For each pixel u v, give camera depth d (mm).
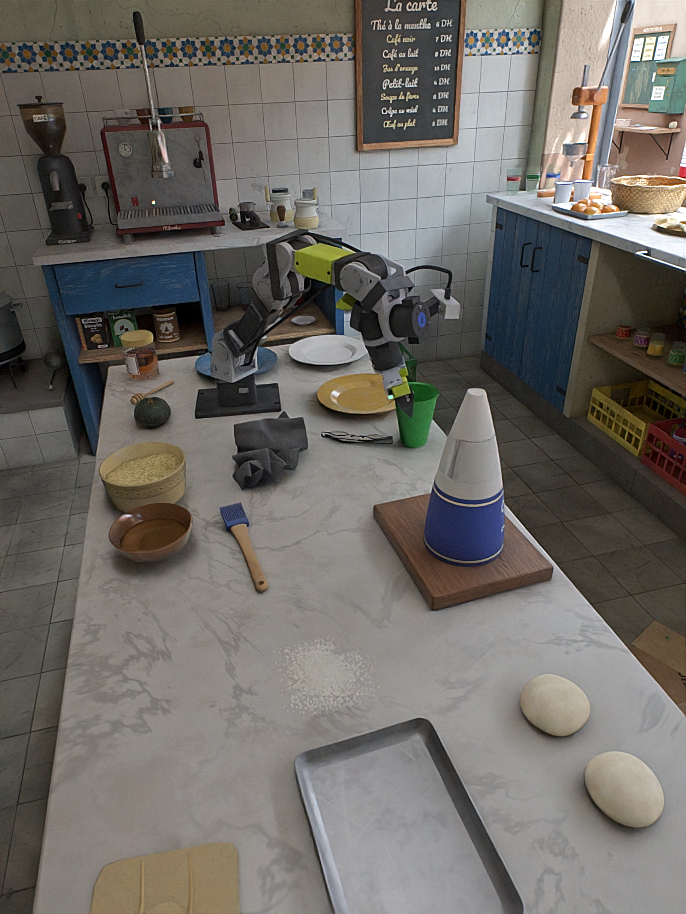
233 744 661
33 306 2986
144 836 583
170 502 1029
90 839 582
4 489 2653
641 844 562
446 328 3590
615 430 2642
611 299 2507
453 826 579
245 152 2882
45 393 2749
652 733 654
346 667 741
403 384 1033
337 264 1010
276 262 1072
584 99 2685
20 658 1860
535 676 721
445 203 3229
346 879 544
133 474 1057
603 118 3145
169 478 1004
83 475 2727
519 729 664
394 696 705
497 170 3211
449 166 3141
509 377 3241
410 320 980
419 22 2782
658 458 2335
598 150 3221
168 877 544
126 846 576
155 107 2709
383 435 1217
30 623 1981
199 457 1170
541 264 2774
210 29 2627
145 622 815
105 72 2604
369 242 3232
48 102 2413
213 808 603
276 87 2784
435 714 683
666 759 629
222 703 705
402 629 789
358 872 548
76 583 2133
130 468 1069
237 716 690
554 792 605
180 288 2574
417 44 2823
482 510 810
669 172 6264
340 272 1005
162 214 2659
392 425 1250
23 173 2709
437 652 756
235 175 2920
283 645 774
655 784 586
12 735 1639
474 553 836
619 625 1886
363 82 2845
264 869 555
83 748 663
